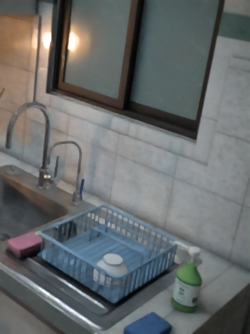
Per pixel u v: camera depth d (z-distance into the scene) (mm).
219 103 1539
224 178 1569
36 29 1992
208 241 1655
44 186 1958
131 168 1811
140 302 1361
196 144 1622
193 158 1640
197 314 1345
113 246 1595
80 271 1394
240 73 1465
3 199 2076
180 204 1700
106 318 1287
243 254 1578
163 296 1403
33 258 1518
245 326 1637
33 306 1378
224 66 1504
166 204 1739
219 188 1588
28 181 2016
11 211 2053
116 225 1676
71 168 2018
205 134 1593
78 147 1780
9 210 2061
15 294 1424
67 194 1942
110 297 1349
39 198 1930
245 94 1468
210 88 1549
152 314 1284
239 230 1571
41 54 2014
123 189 1857
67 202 1878
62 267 1441
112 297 1348
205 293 1438
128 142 1796
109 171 1885
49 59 2000
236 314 1519
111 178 1885
